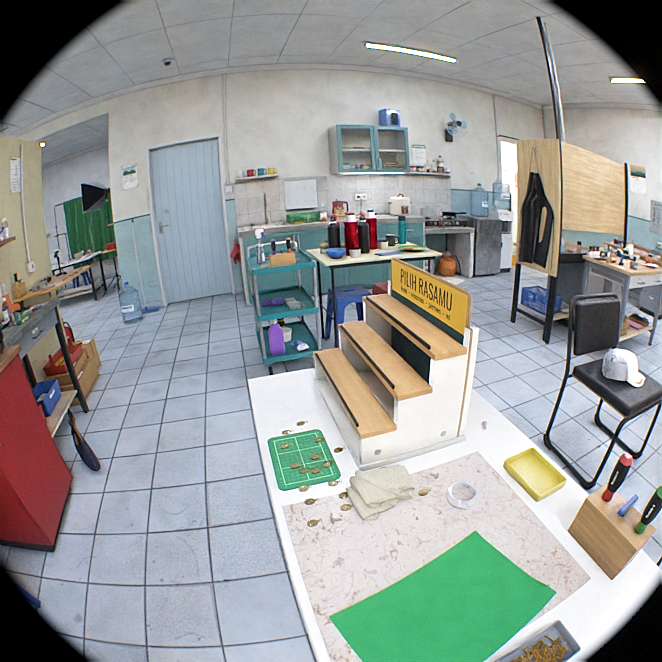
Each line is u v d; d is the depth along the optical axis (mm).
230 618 976
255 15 2069
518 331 3128
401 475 693
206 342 3246
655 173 2991
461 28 2307
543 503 587
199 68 3159
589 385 1409
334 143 4015
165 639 837
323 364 958
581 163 2308
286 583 1143
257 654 843
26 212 1934
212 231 4313
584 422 1833
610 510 425
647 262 2442
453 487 658
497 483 659
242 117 3747
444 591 454
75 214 5739
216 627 931
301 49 3084
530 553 485
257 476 1702
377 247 2849
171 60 2627
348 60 3558
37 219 2145
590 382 1400
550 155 2275
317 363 1047
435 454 769
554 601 380
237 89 3568
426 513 616
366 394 832
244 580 1146
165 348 3171
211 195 4131
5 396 1009
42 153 4261
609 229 2674
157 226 4063
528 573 448
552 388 2220
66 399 1971
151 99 3274
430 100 4245
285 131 3972
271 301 2632
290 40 2781
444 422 759
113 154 3408
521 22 1850
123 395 2414
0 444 863
